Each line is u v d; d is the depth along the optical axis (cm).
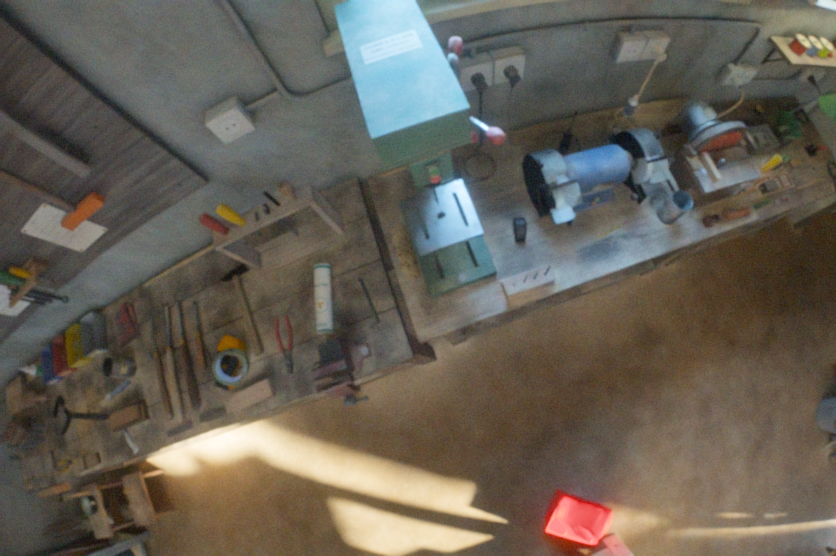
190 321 94.7
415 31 43.7
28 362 87.6
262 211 76.9
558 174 82.3
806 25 74.0
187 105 51.4
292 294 96.5
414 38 43.3
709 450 174.1
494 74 76.4
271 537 163.5
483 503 169.7
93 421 87.8
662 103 112.5
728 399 178.7
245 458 170.6
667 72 96.5
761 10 68.3
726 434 175.4
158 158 56.1
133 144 48.7
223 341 91.1
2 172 27.3
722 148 94.5
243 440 172.3
